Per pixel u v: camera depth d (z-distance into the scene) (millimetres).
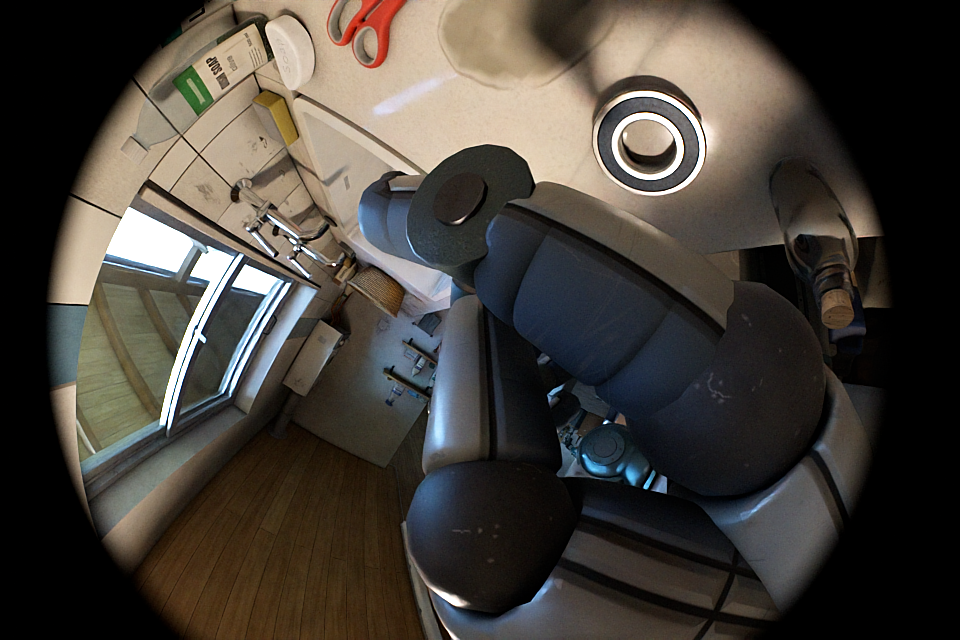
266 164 299
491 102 123
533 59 79
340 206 520
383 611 620
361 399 1977
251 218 363
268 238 471
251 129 203
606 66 63
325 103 174
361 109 173
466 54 90
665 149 86
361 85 140
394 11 59
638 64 52
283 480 1074
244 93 135
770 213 59
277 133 218
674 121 62
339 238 837
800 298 156
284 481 1073
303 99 167
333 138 297
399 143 208
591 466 252
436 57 98
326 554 791
